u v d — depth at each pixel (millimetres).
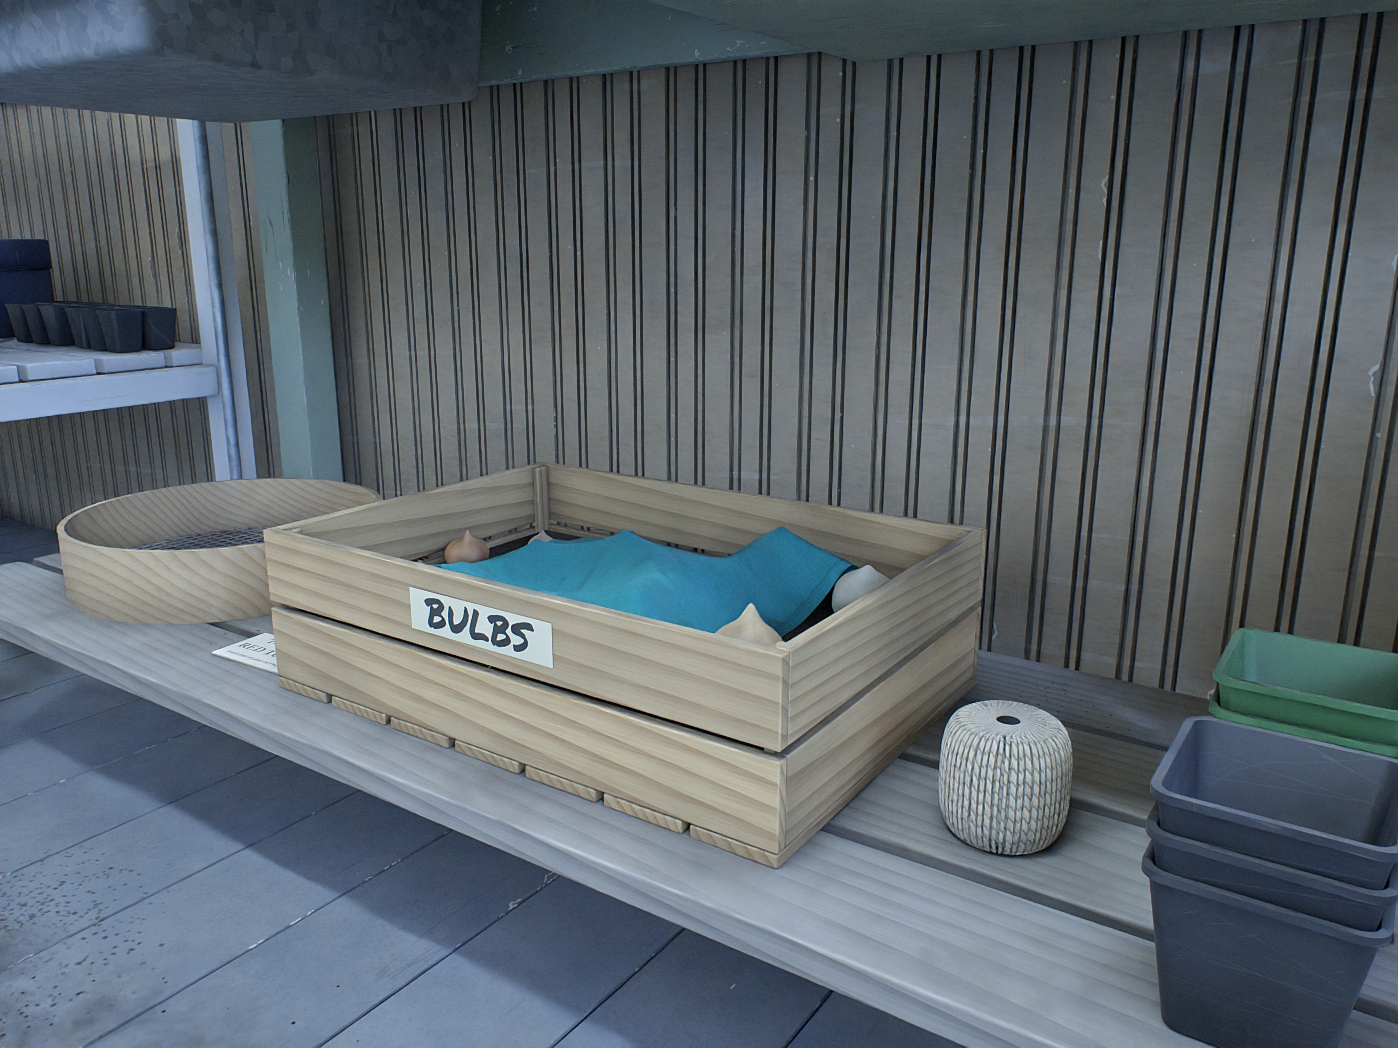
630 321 1207
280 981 826
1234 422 883
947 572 781
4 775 1140
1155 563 941
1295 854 436
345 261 1454
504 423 1349
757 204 1087
